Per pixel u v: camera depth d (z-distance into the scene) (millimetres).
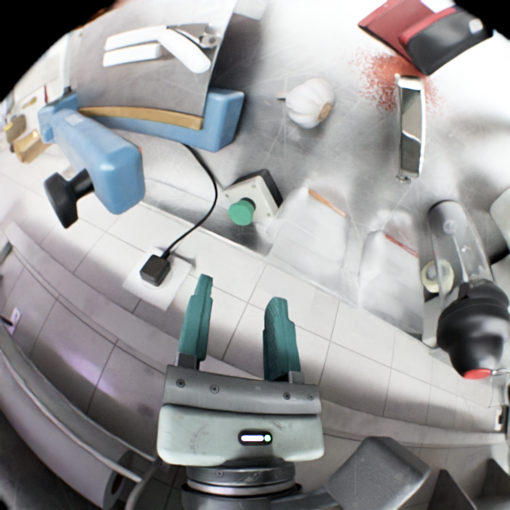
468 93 82
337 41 95
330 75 139
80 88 89
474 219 212
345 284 393
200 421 86
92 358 212
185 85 131
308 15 67
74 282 216
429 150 173
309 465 257
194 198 356
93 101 123
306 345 334
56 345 190
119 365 226
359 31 75
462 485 312
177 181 338
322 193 289
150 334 240
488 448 404
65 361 190
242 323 313
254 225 375
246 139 243
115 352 230
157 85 127
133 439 194
